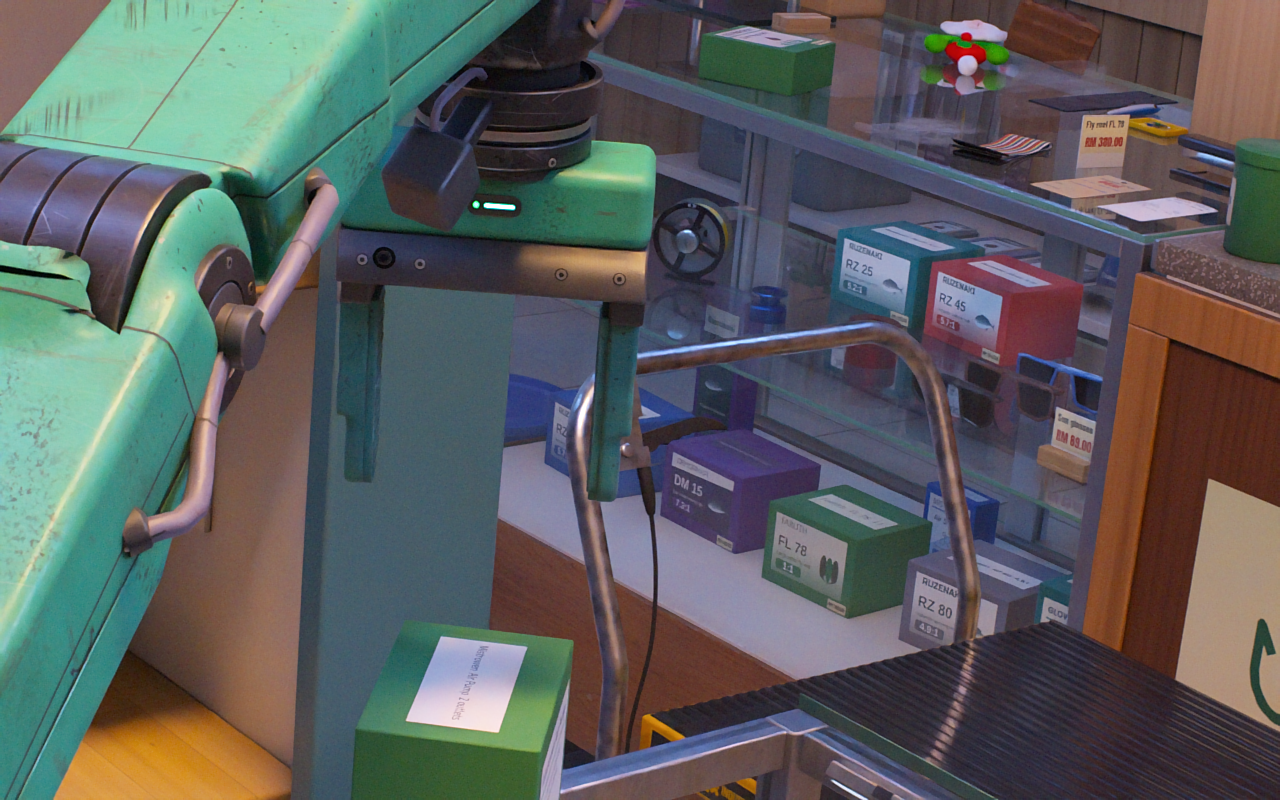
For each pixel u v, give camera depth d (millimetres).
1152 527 2653
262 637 1391
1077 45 3383
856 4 3641
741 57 3121
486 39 855
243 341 664
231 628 1414
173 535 634
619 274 995
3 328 636
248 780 1363
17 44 1190
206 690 1443
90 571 613
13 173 661
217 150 690
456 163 912
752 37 3148
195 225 658
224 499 1403
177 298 643
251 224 702
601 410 1028
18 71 1194
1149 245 2641
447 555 1326
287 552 1362
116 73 718
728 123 3077
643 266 994
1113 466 2674
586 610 3389
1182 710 2274
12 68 1191
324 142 724
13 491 606
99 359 631
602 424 1029
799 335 2399
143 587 644
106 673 631
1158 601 2658
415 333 1274
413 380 1282
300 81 714
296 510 1350
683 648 3253
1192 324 2576
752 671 3161
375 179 983
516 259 994
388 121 767
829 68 3168
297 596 1360
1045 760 2159
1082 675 2328
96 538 613
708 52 3141
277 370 1348
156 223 650
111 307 639
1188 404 2599
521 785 1035
